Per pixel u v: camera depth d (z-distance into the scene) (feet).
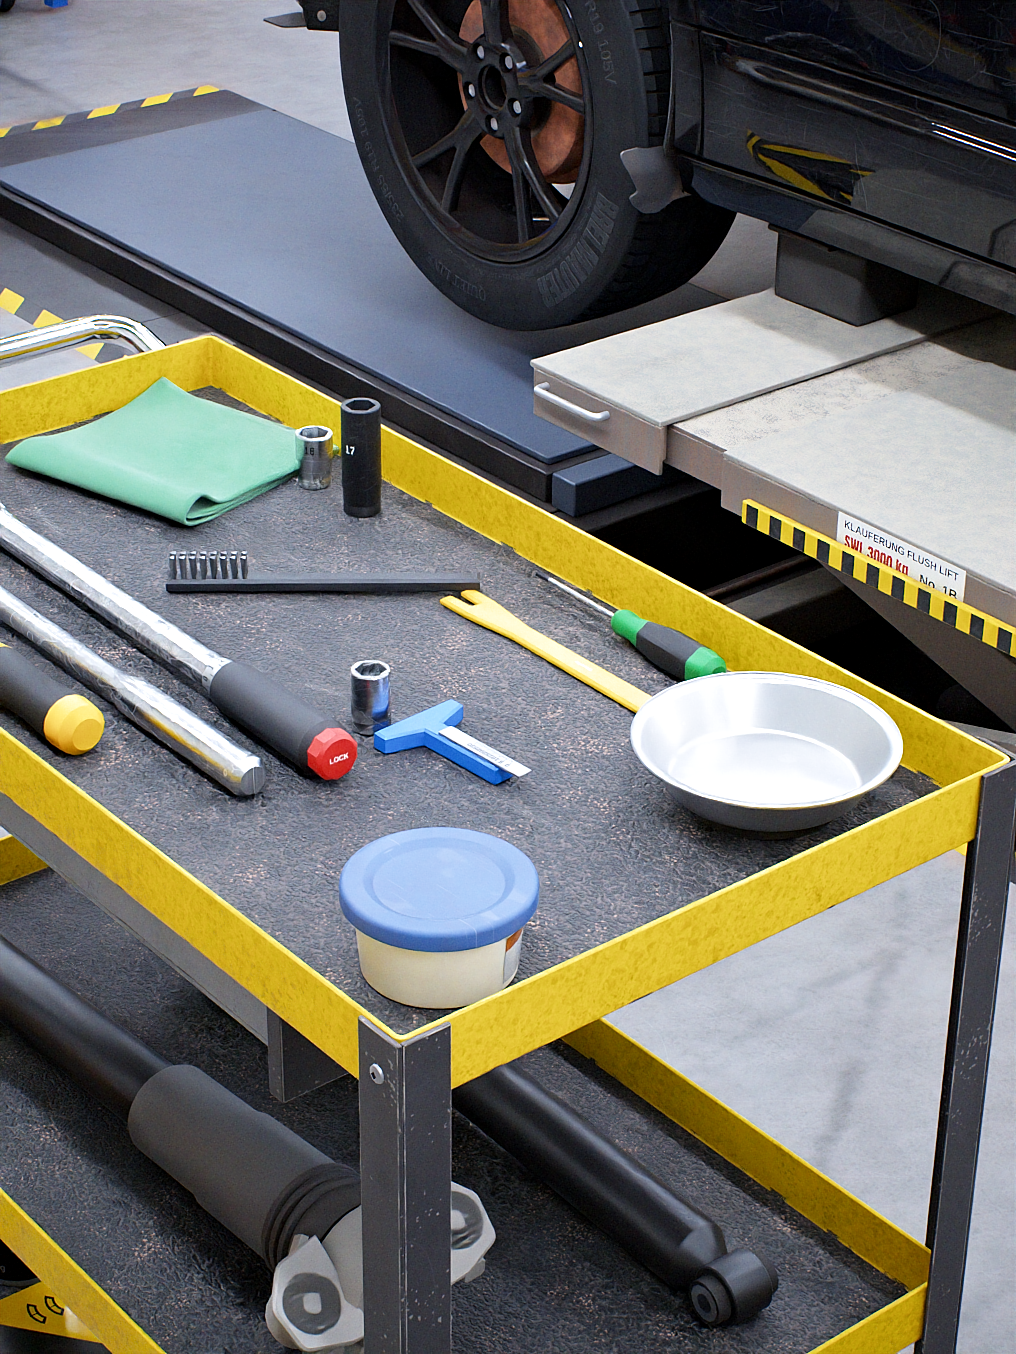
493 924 4.413
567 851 4.924
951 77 10.971
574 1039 6.388
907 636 10.973
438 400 13.513
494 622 5.660
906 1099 8.916
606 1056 6.303
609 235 12.972
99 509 6.157
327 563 5.929
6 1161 6.009
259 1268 5.710
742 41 11.812
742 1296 5.495
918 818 4.861
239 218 15.820
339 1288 5.336
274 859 4.892
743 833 4.953
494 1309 5.606
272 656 5.558
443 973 4.452
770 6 11.622
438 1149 4.350
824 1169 8.601
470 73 13.578
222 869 4.862
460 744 5.165
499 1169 5.998
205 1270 5.703
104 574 5.874
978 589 10.138
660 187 12.589
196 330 14.811
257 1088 6.244
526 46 13.341
